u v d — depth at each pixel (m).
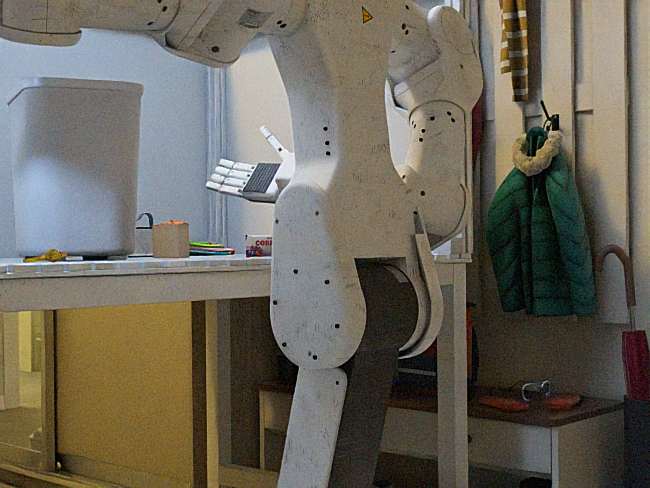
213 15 1.317
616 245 2.474
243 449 3.020
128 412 3.191
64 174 1.697
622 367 2.659
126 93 1.733
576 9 2.741
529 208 2.697
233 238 2.859
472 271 2.939
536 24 2.824
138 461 3.158
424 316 1.509
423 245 1.527
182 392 3.010
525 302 2.729
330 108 1.459
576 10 2.741
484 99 2.925
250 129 2.810
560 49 2.741
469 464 2.554
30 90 1.686
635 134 2.629
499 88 2.872
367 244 1.455
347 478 1.500
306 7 1.435
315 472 1.486
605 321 2.658
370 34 1.521
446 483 2.309
